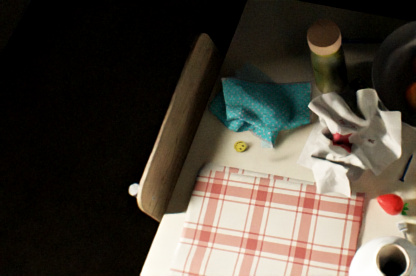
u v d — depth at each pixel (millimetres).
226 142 1266
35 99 2267
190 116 1326
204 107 1381
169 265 1160
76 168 2104
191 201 1207
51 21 2437
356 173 1153
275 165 1226
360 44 1333
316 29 1137
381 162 1182
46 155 2146
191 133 1337
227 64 1358
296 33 1371
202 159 1256
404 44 1282
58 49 2364
